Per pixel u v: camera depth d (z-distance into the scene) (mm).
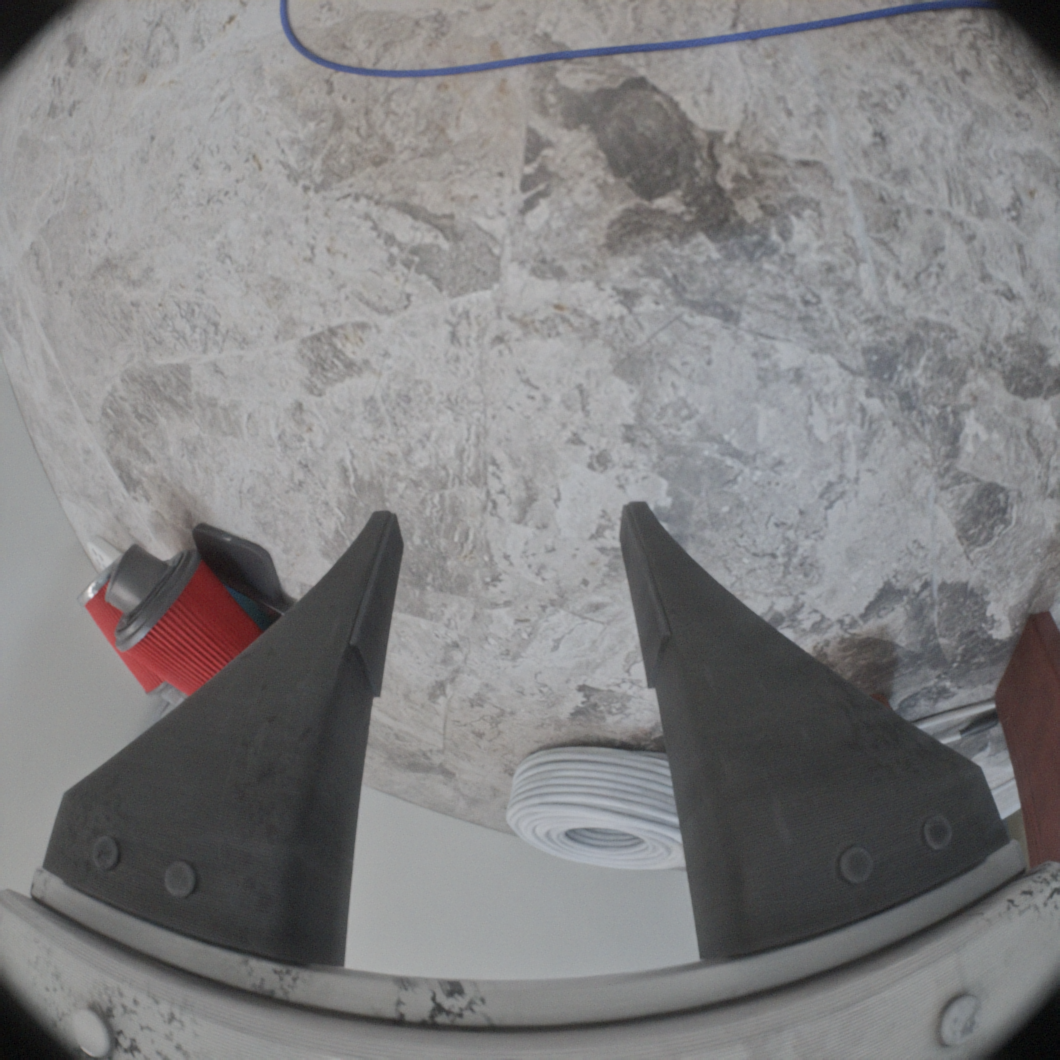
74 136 138
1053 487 140
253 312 193
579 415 190
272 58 117
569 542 231
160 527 329
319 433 228
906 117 89
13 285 212
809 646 233
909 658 220
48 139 137
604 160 129
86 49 102
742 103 106
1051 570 161
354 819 60
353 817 60
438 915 460
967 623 196
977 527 165
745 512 196
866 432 160
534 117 125
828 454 170
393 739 438
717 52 97
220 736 53
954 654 210
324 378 207
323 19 107
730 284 144
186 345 213
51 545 372
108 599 248
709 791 51
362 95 127
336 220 160
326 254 170
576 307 163
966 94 74
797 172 115
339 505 255
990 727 223
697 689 60
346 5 103
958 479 157
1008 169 83
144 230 174
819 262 130
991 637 196
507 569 252
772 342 152
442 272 166
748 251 136
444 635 303
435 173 143
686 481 195
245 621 307
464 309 174
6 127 126
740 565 213
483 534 241
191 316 201
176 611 255
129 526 347
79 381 254
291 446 238
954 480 157
